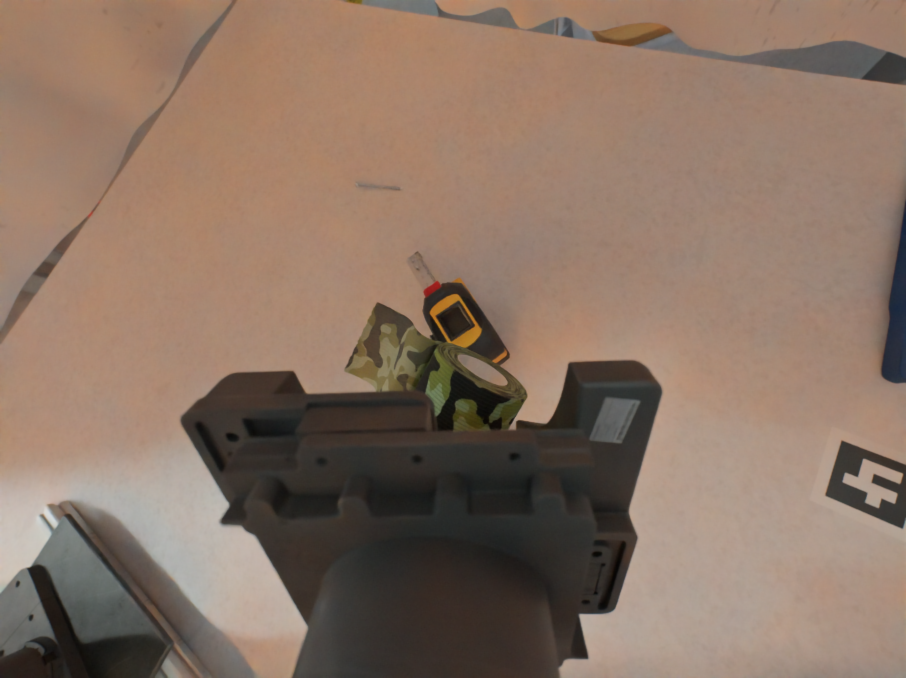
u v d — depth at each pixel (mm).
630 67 370
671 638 251
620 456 97
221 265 448
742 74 338
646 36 424
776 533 250
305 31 519
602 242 332
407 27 468
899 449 245
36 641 329
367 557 76
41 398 469
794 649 234
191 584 352
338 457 73
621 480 101
